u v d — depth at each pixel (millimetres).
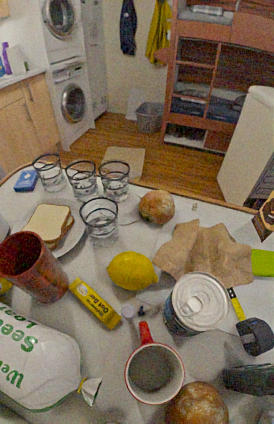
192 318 236
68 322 328
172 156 2001
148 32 1887
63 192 567
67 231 463
